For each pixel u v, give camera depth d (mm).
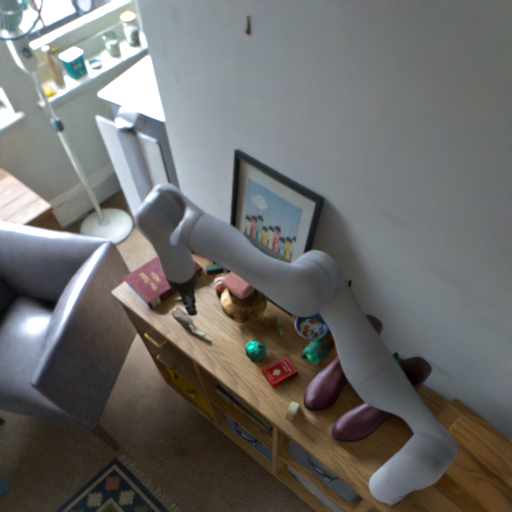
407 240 855
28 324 1592
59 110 2090
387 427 1091
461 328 931
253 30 749
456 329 943
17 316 1619
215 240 638
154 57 971
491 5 508
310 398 1081
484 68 558
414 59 607
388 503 1001
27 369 1522
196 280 885
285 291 615
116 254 1504
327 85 729
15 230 1498
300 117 816
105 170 2479
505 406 1019
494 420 1087
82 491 1821
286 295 619
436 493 1016
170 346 1324
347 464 1051
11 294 1672
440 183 718
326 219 972
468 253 780
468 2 520
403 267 917
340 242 996
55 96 2010
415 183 750
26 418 1979
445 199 733
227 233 633
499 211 683
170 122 1108
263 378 1159
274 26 716
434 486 1018
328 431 1089
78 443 1921
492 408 1058
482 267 781
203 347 1205
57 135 2158
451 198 724
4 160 2045
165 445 1909
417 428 761
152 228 663
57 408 1510
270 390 1143
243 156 988
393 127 702
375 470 1043
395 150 730
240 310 1150
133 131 1526
